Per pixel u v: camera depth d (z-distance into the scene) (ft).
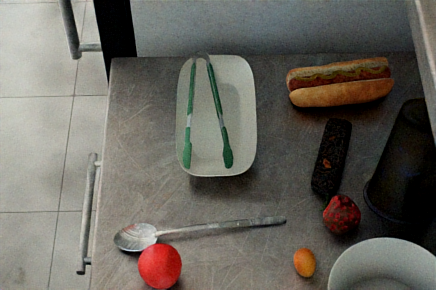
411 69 4.177
